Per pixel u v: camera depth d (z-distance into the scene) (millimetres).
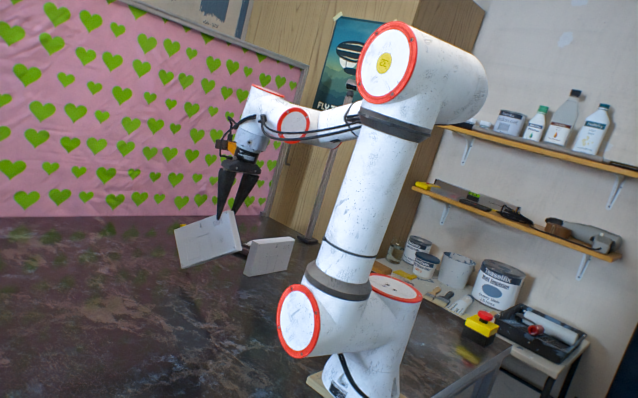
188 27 1524
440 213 2384
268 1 2325
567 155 1858
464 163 2315
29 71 1253
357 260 772
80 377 799
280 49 2273
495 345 1405
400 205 2297
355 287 782
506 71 2213
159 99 1531
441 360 1212
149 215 1646
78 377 798
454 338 1367
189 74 1579
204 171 1754
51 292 1021
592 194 2002
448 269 2151
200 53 1584
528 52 2161
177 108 1588
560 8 2093
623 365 1764
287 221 2226
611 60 1979
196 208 1784
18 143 1289
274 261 1440
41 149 1332
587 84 2024
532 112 2143
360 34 2004
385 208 758
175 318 1048
